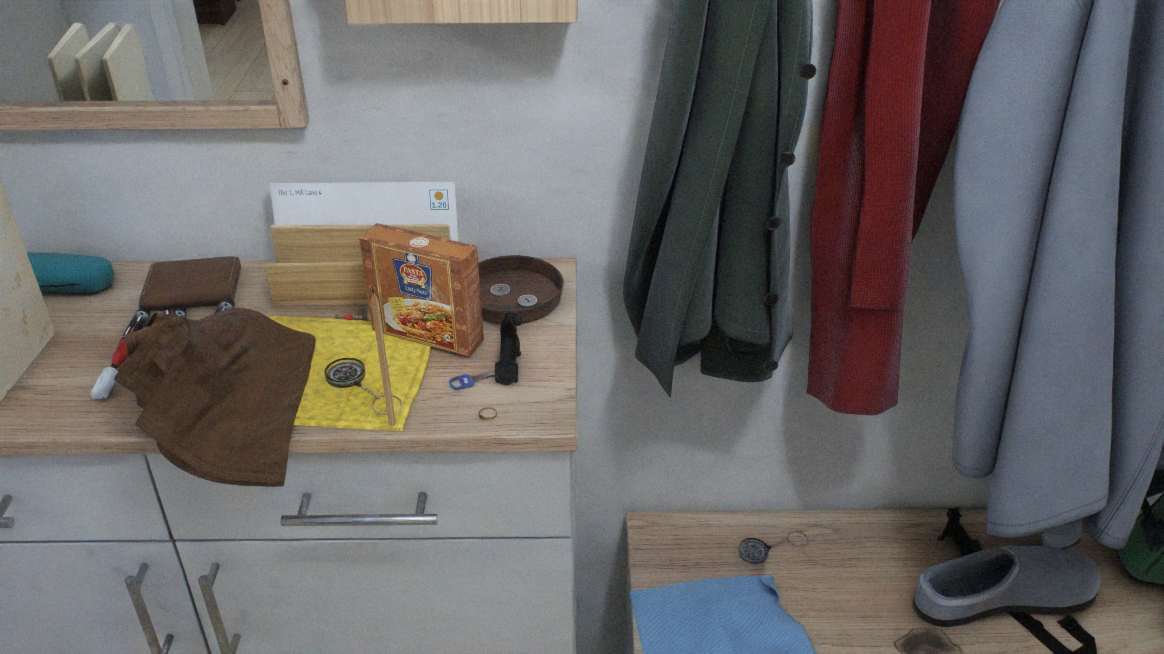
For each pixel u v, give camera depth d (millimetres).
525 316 1284
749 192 1189
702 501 1701
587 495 1692
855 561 1604
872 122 1210
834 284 1341
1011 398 1220
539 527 1223
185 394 1079
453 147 1340
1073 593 1499
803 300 1477
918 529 1656
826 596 1550
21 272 1209
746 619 1503
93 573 1264
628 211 1395
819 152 1278
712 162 1157
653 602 1542
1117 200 1146
